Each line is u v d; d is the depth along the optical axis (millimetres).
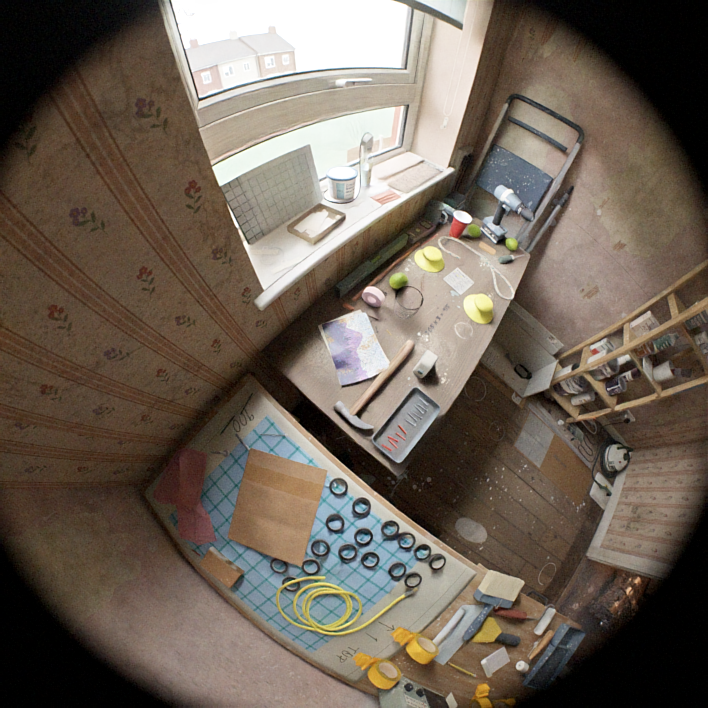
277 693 195
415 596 426
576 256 879
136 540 372
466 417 1396
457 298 790
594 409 1318
